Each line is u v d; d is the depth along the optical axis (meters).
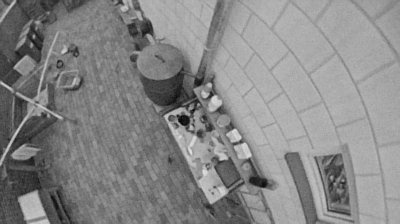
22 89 2.362
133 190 2.313
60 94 2.866
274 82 0.705
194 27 1.208
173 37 1.794
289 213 0.897
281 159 0.882
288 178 0.848
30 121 1.964
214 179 1.582
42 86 2.702
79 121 2.673
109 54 3.156
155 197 2.282
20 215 1.242
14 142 1.936
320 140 0.501
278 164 0.934
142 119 2.687
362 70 0.186
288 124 0.718
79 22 3.666
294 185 0.789
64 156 2.454
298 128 0.645
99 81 2.936
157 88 1.619
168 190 2.319
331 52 0.299
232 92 1.191
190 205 2.238
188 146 1.681
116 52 3.169
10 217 0.997
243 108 1.138
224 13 0.697
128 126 2.647
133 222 2.133
